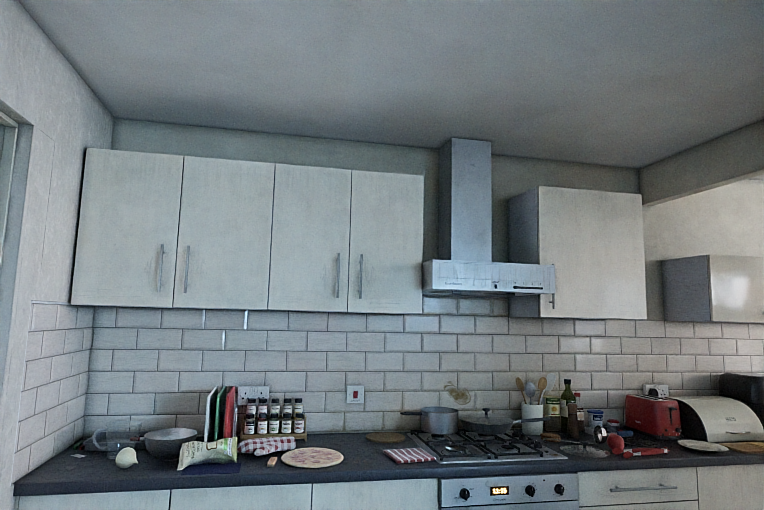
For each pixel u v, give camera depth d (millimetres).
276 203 2215
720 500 2204
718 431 2482
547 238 2471
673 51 1717
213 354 2398
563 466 2050
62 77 1849
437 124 2416
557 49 1722
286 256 2196
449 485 1939
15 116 1584
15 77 1527
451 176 2557
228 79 2003
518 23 1577
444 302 2669
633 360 2862
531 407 2542
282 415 2369
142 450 2082
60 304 1949
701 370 2947
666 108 2173
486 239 2554
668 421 2499
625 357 2853
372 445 2254
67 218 1955
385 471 1900
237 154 2543
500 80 1955
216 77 1989
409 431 2544
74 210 2018
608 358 2830
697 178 2600
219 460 1890
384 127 2471
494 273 2239
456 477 1967
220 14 1568
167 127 2488
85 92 2069
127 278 2052
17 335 1617
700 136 2487
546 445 2332
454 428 2331
